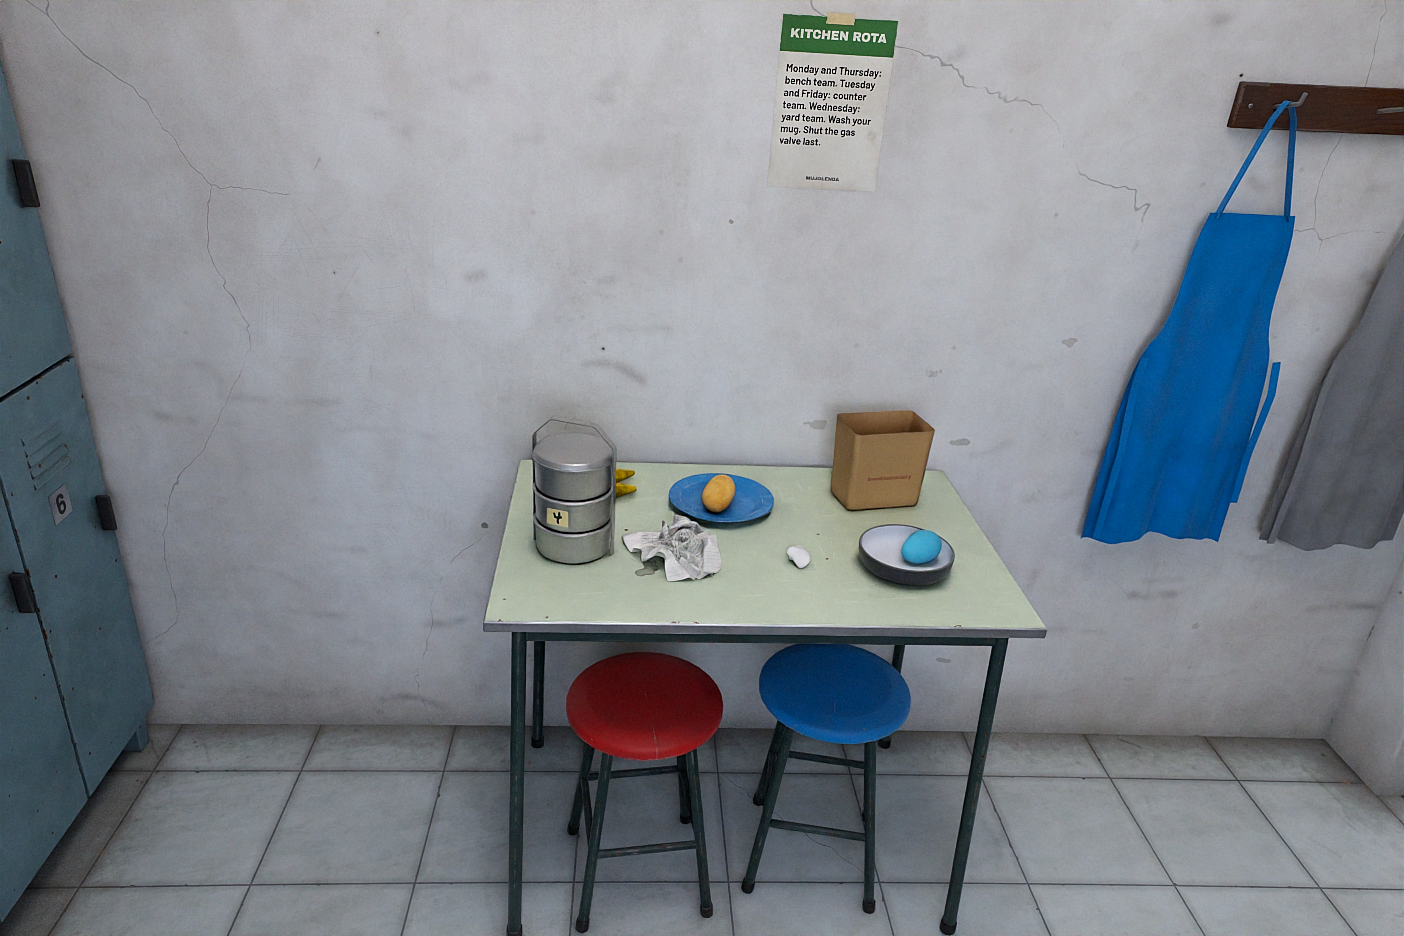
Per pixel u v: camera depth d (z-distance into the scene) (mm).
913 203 1940
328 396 2052
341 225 1900
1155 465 2159
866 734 1832
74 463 1943
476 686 2403
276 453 2103
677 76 1814
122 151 1823
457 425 2096
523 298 1982
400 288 1960
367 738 2392
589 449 1689
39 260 1815
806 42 1799
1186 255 2018
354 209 1888
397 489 2155
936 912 2038
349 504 2165
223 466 2109
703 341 2042
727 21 1778
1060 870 2159
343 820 2160
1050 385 2129
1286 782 2461
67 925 1898
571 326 2013
